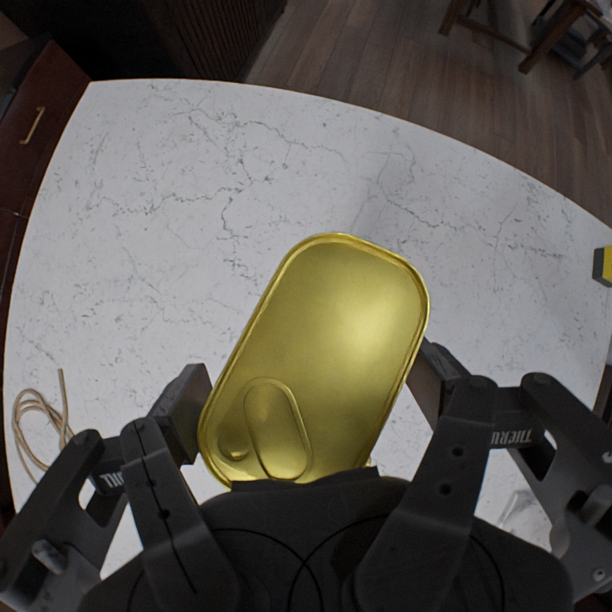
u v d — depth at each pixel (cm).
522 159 119.0
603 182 118.1
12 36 40.1
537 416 5.7
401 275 10.7
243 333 10.3
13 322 45.8
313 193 45.2
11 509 80.7
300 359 10.2
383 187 45.1
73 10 40.5
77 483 5.4
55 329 45.6
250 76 121.1
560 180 118.5
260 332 10.5
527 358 44.4
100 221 45.7
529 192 44.8
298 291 10.8
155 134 45.7
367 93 120.2
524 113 119.2
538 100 119.1
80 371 45.4
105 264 45.6
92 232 45.7
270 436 9.5
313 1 121.5
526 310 44.5
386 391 9.7
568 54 104.7
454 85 119.8
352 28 120.9
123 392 45.2
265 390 10.0
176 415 8.4
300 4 121.6
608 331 44.2
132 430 7.0
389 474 44.5
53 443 45.3
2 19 31.7
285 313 10.7
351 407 9.6
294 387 9.9
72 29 48.5
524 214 44.7
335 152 45.3
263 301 10.7
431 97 119.9
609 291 44.2
